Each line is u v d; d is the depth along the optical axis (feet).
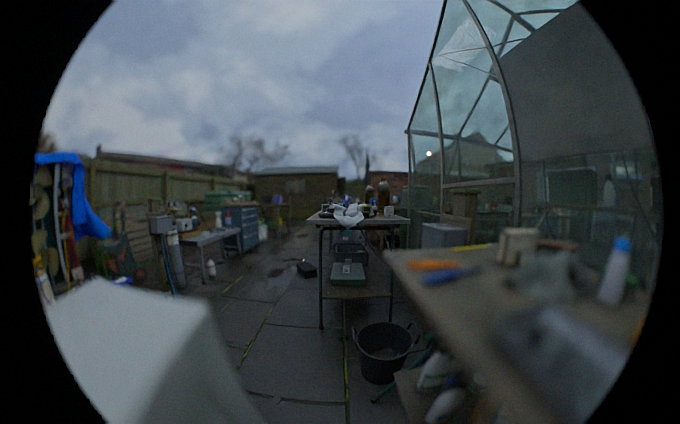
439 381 1.235
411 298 5.054
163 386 0.209
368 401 1.874
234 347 2.775
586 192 0.878
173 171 10.632
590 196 0.821
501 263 1.159
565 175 1.181
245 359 2.517
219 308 4.014
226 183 19.149
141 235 5.528
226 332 3.156
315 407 1.744
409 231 5.925
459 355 0.464
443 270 1.204
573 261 0.539
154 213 3.343
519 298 0.661
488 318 0.589
